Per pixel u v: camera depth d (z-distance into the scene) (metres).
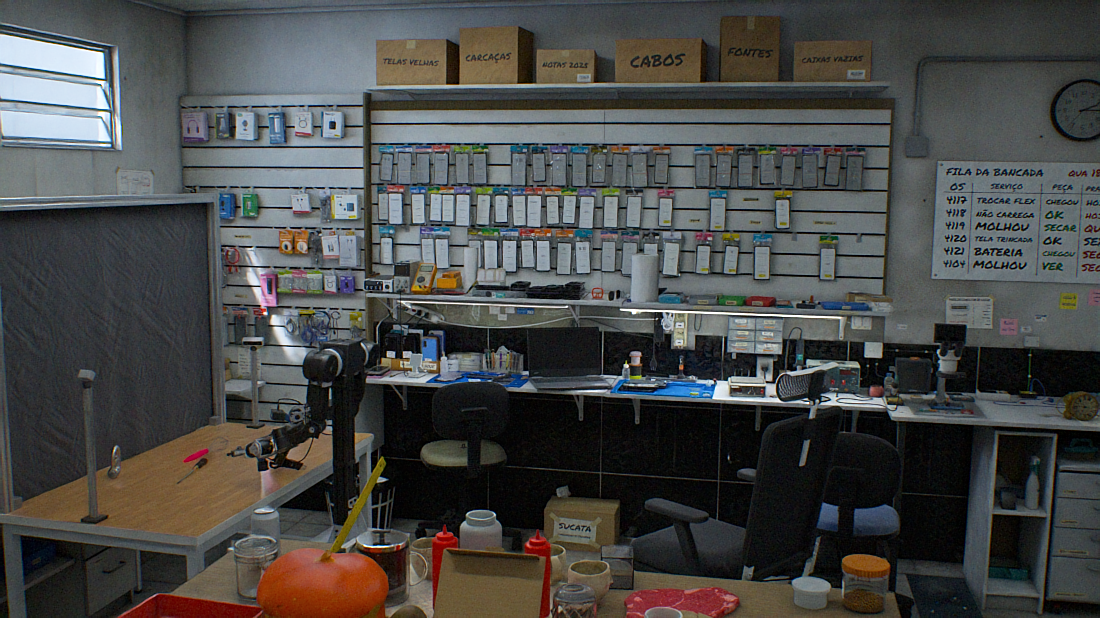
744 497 5.053
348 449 3.707
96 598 4.043
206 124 5.308
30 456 3.460
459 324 5.215
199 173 5.376
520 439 5.261
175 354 4.257
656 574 2.405
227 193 5.324
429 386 4.881
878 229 4.751
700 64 4.563
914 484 4.871
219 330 4.494
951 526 4.858
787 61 4.761
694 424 5.060
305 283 5.296
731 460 5.043
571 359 4.988
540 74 4.735
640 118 4.919
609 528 4.968
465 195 5.107
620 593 2.293
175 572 4.664
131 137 4.953
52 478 3.565
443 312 5.271
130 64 4.919
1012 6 4.526
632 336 5.071
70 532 3.246
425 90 4.928
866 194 4.743
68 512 3.322
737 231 4.906
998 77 4.576
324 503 5.541
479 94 5.088
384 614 1.954
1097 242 4.567
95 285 3.747
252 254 5.369
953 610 4.324
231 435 4.348
